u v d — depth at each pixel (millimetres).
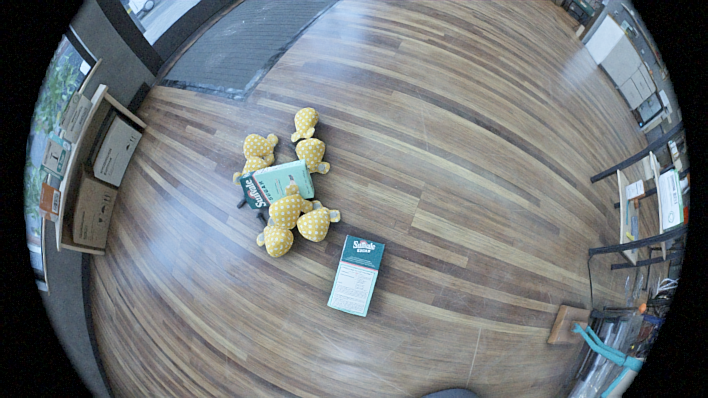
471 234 503
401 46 692
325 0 821
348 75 643
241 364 402
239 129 593
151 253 480
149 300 430
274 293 467
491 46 730
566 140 593
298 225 469
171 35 677
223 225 512
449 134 581
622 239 282
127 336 354
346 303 421
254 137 517
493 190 534
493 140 578
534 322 416
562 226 497
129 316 392
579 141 597
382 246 462
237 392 366
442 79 643
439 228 509
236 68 673
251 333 434
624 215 305
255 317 447
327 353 425
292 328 443
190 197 534
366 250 460
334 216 500
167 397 287
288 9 805
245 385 379
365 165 554
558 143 586
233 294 462
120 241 482
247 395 366
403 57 672
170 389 312
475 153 565
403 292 469
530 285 454
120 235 489
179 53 784
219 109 621
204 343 411
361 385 396
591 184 538
